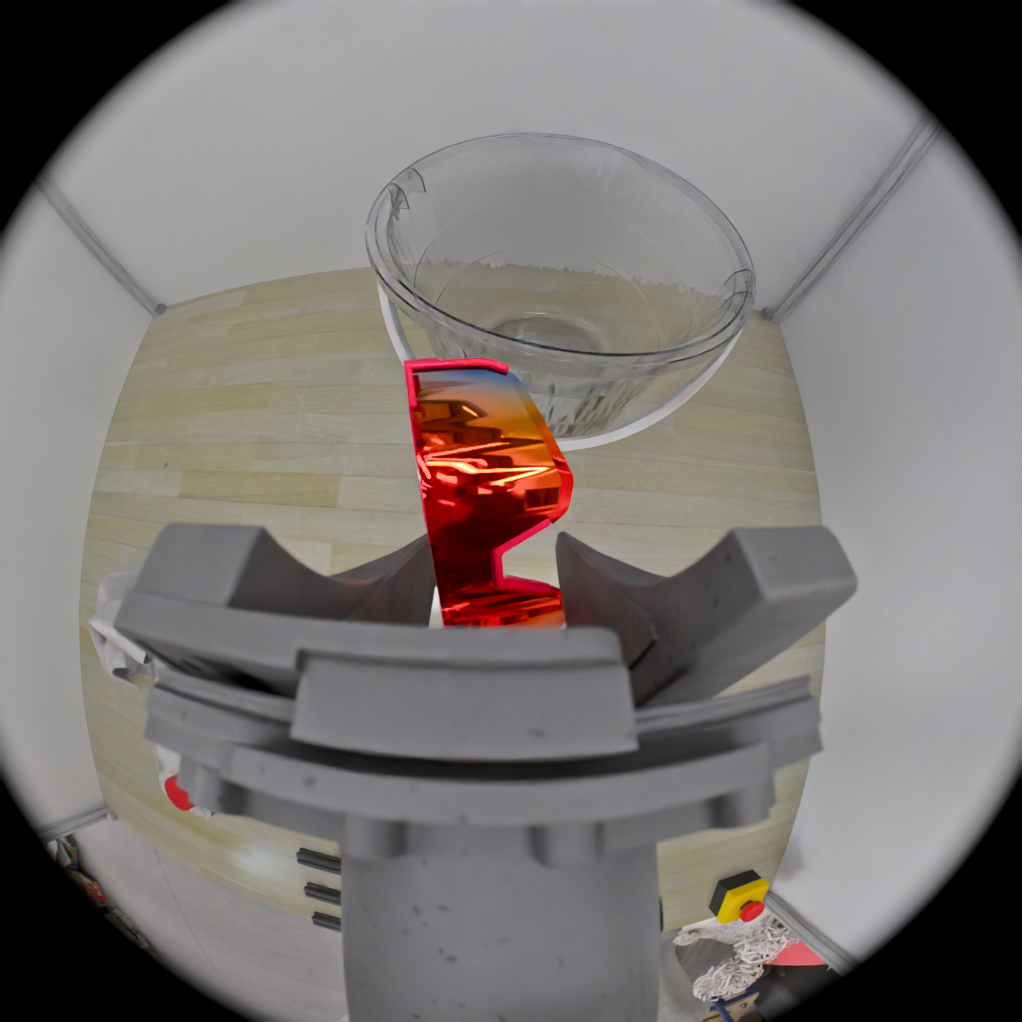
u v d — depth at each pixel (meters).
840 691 0.368
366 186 0.374
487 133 0.308
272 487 0.445
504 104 0.267
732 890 0.300
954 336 0.194
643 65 0.195
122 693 0.356
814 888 0.237
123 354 0.456
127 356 0.469
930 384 0.247
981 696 0.138
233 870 0.303
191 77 0.120
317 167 0.328
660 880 0.340
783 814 0.360
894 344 0.295
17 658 0.203
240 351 0.491
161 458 0.447
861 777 0.271
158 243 0.360
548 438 0.136
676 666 0.055
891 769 0.228
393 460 0.458
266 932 0.781
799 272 0.433
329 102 0.236
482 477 0.129
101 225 0.258
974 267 0.129
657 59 0.183
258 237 0.424
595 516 0.453
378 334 0.500
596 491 0.460
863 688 0.326
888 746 0.249
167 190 0.271
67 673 0.314
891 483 0.327
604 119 0.276
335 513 0.441
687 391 0.286
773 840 0.349
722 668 0.054
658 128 0.274
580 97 0.251
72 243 0.230
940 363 0.225
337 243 0.471
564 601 0.140
